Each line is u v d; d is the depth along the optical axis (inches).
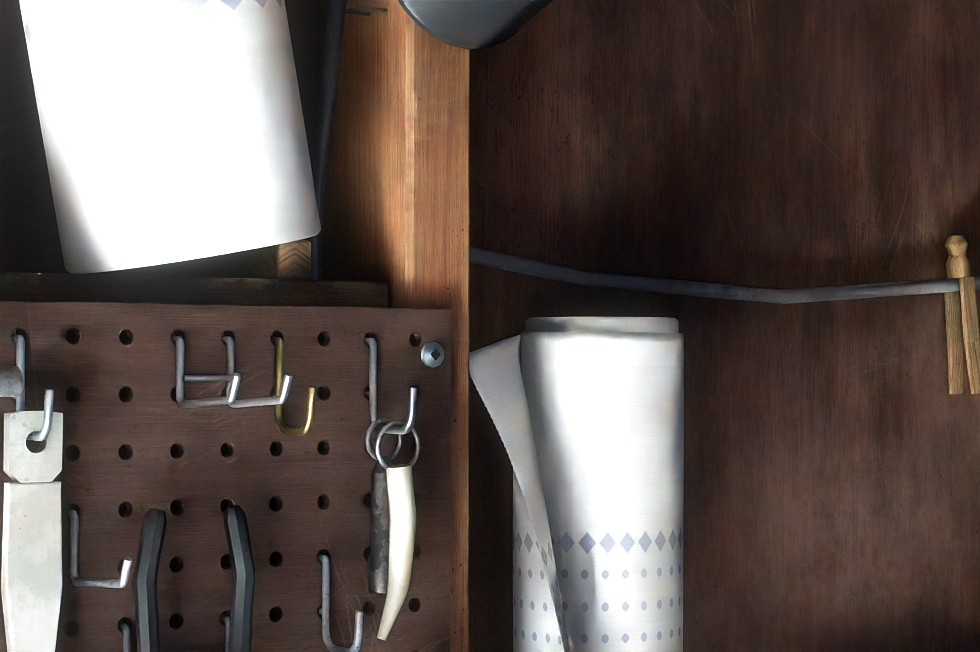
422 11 42.36
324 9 46.22
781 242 53.63
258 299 42.35
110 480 39.66
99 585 38.20
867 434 55.15
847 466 54.76
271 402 39.58
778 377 53.53
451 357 44.10
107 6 39.38
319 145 43.80
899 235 55.84
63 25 39.77
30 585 37.99
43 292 39.91
